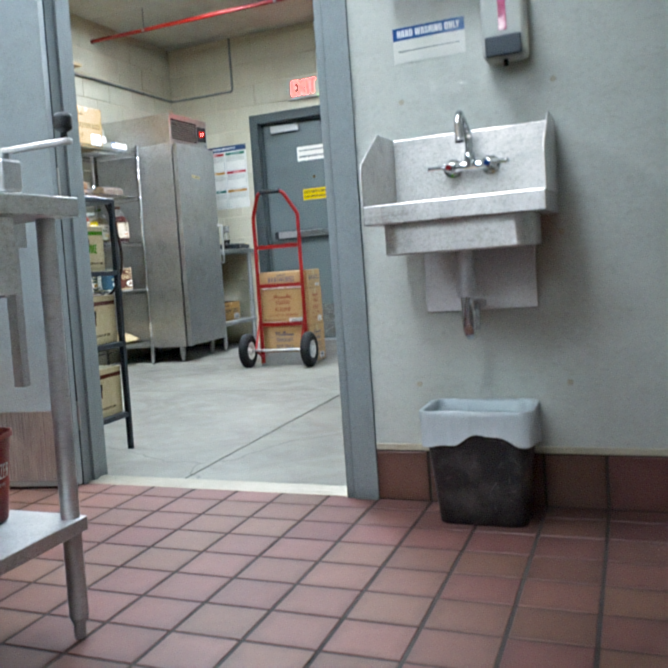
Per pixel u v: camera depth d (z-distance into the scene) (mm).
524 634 1656
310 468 3118
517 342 2443
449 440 2307
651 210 2268
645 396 2309
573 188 2347
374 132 2577
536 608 1774
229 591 1995
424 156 2492
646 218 2275
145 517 2664
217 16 7573
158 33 7962
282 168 8281
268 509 2638
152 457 3516
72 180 3144
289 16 7747
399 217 2175
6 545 1635
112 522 2630
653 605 1740
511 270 2423
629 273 2303
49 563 2294
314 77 7926
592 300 2348
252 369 6240
